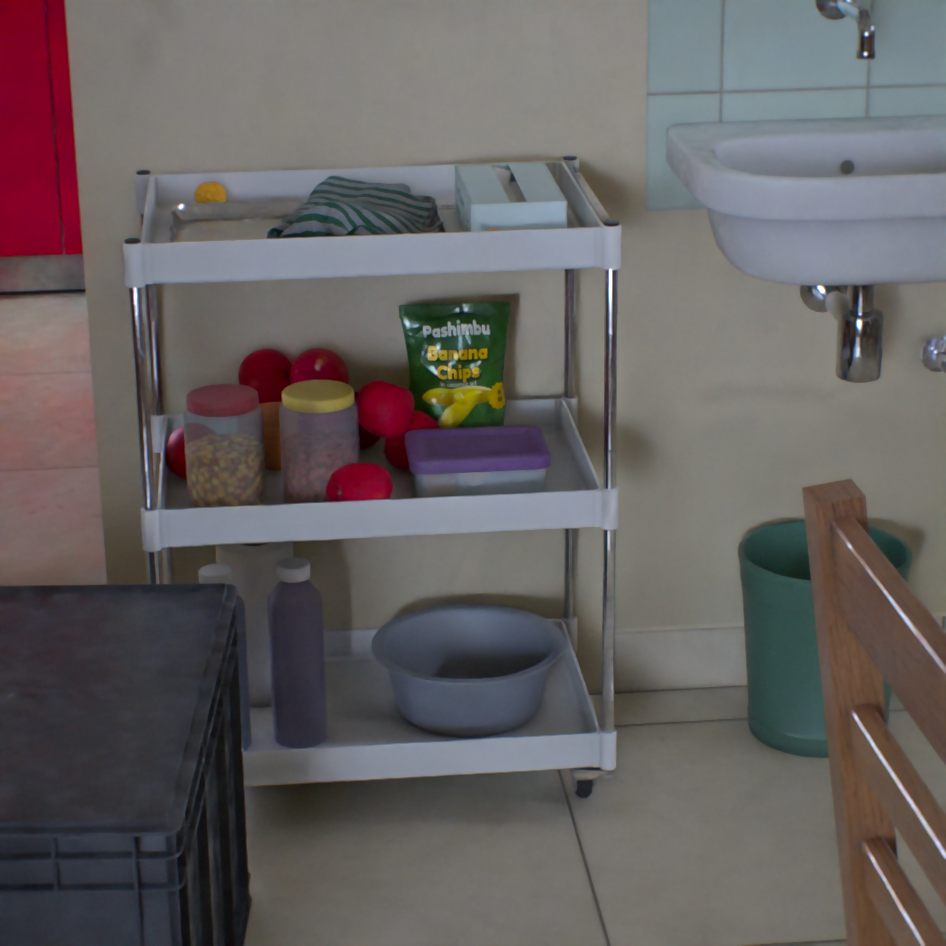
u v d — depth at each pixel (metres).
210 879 2.434
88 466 4.387
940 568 3.419
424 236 2.762
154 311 3.133
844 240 2.870
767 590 3.165
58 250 5.442
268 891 2.911
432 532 2.892
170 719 2.407
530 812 3.094
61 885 2.213
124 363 3.195
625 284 3.225
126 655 2.558
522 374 3.256
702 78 3.132
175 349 3.195
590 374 3.265
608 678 2.979
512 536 3.337
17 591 2.731
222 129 3.099
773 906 2.861
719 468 3.332
